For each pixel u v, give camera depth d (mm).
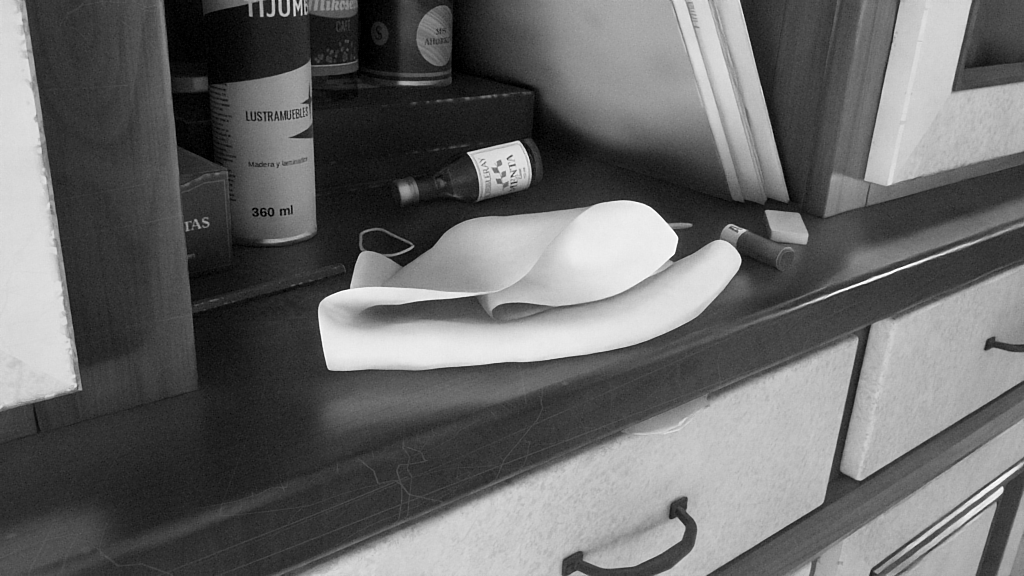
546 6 663
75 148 307
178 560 290
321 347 410
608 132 726
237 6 477
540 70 734
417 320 416
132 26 307
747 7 675
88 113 307
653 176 724
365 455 332
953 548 924
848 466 709
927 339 699
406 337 384
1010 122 743
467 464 363
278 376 382
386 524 345
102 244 324
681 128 649
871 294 546
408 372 392
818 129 630
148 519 289
